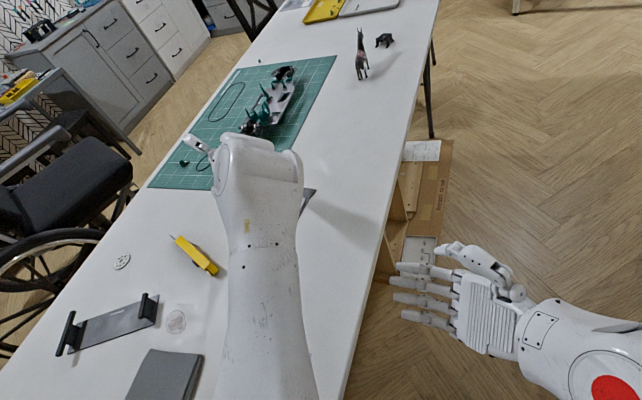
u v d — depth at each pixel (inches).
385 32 45.89
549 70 74.88
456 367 45.18
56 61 95.11
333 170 32.25
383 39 43.00
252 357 12.75
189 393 22.63
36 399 26.27
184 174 38.98
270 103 40.36
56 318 31.00
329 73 43.58
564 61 75.24
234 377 12.68
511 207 57.19
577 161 58.88
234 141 16.32
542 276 49.02
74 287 32.86
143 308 27.08
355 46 45.95
